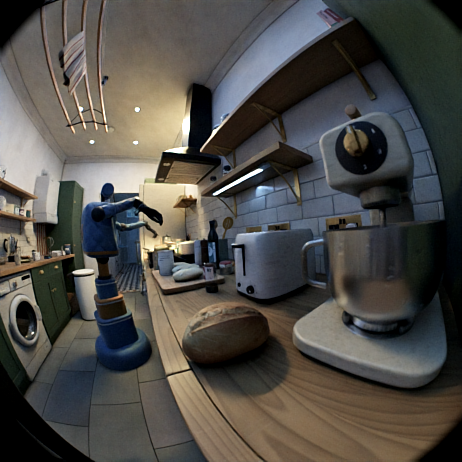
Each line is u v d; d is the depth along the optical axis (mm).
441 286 195
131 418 376
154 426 374
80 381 472
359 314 149
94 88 955
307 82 492
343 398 89
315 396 105
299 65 406
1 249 458
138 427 327
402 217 251
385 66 252
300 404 99
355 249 150
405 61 104
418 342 88
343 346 148
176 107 1746
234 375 162
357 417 56
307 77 464
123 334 976
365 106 385
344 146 156
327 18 225
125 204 873
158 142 2520
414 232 101
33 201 1128
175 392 123
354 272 150
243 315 214
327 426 60
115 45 585
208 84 1419
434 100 92
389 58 172
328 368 145
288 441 55
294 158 580
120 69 885
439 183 226
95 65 682
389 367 82
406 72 135
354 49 262
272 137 812
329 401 92
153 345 1250
